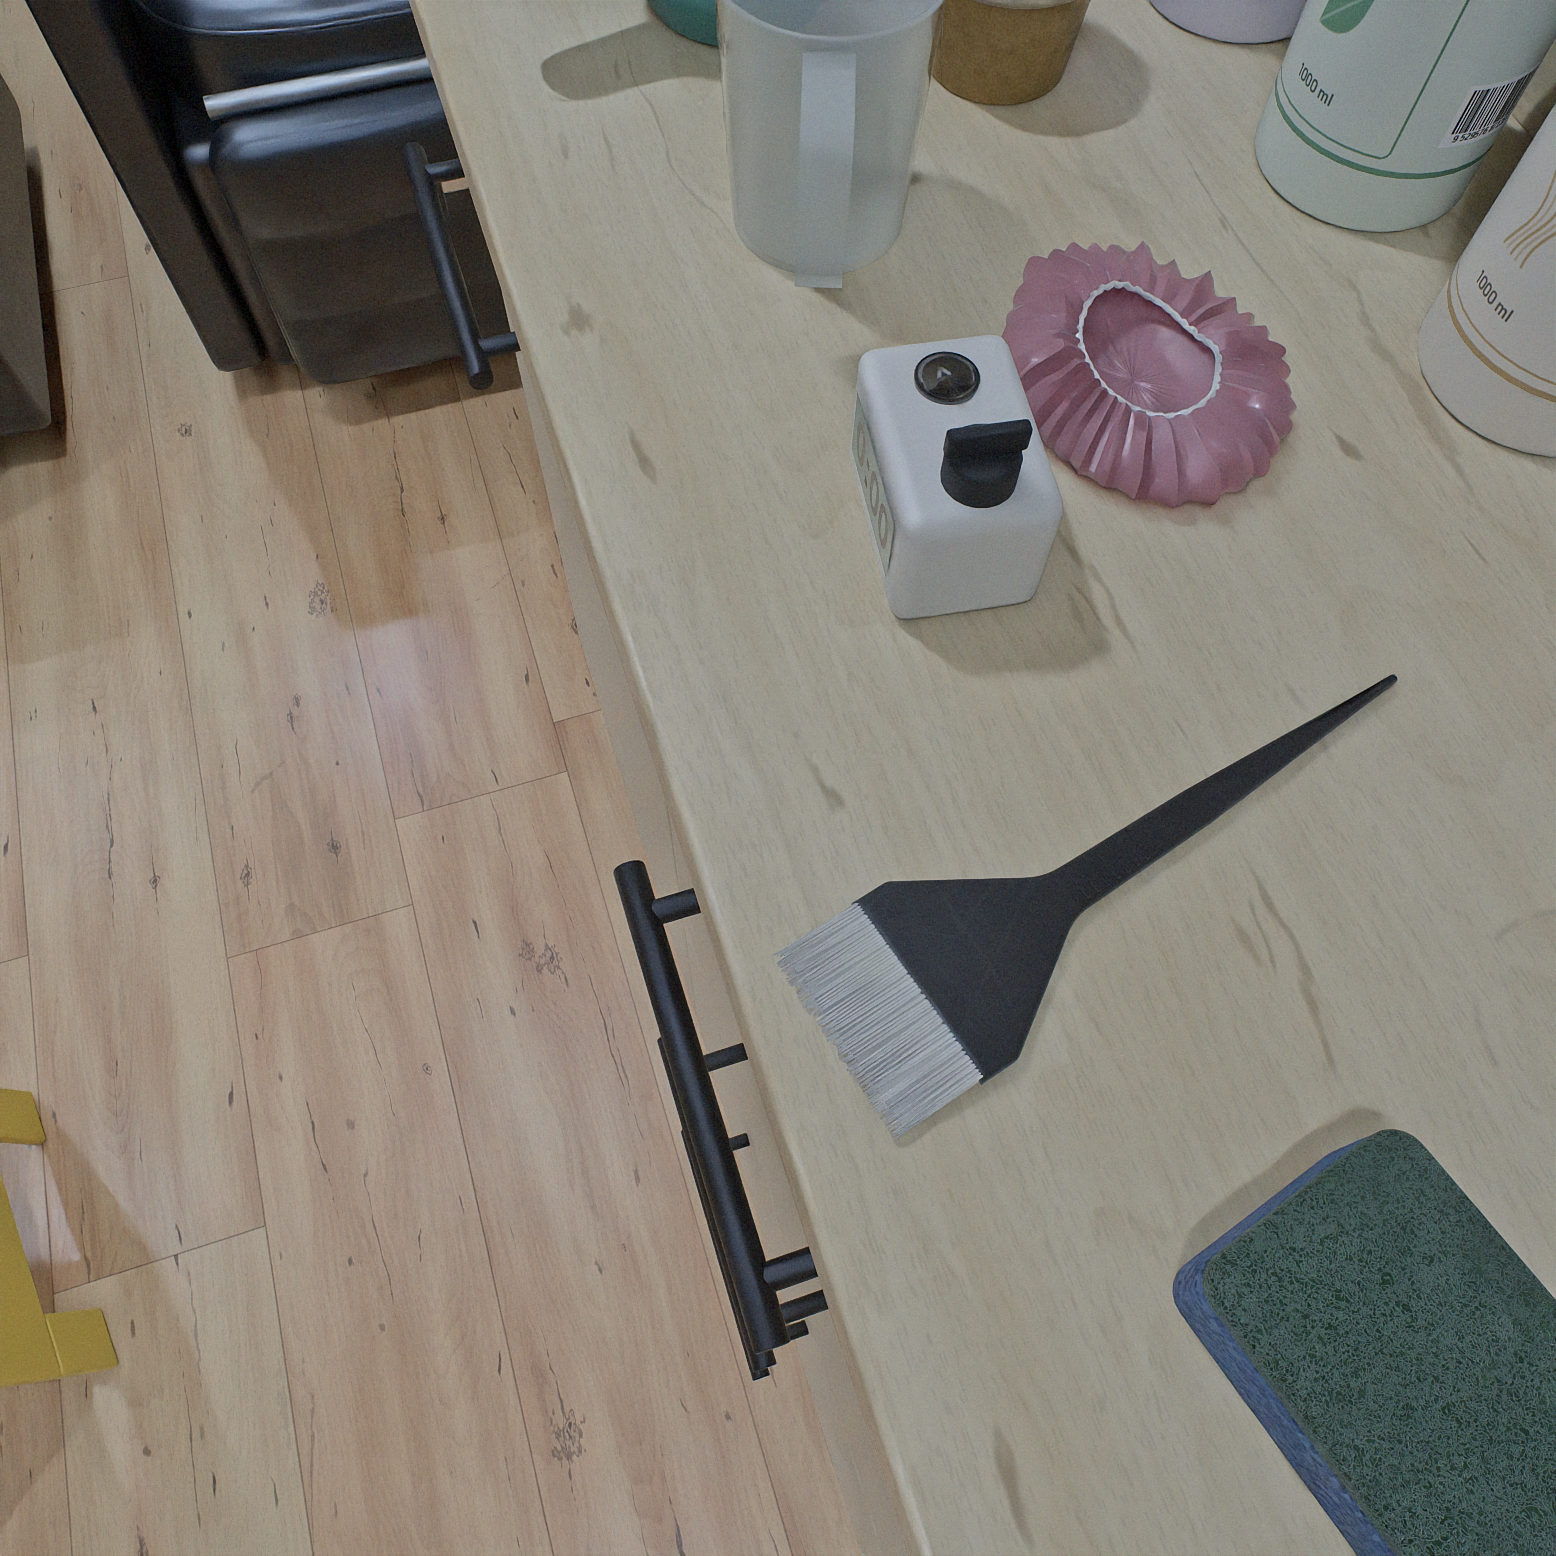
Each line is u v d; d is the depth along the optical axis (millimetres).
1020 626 401
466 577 1515
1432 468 431
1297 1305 283
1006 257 473
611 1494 1094
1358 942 355
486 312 1499
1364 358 453
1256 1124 333
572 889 1340
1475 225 484
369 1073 1252
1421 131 440
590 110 507
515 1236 1186
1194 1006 347
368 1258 1176
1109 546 415
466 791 1390
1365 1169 297
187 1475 1096
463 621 1488
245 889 1336
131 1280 1165
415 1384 1130
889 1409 302
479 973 1298
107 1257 1173
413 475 1582
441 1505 1088
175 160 1334
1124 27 535
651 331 455
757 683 390
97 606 1490
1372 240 480
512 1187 1205
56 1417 1114
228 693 1441
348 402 1634
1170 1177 326
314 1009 1279
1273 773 373
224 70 1267
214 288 1460
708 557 411
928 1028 337
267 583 1508
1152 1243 319
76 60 1204
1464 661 397
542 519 1555
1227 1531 292
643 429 434
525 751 1412
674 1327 1153
